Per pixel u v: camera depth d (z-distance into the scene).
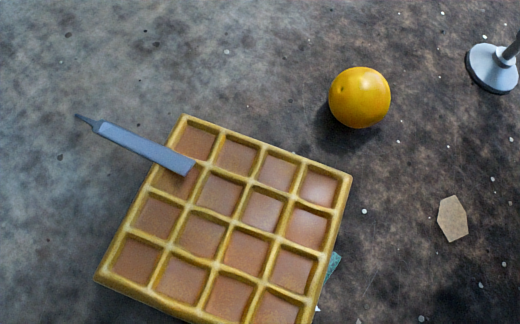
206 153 0.330
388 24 0.487
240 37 0.448
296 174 0.325
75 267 0.337
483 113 0.456
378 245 0.379
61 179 0.363
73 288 0.330
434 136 0.434
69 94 0.396
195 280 0.283
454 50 0.487
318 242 0.304
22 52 0.407
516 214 0.412
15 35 0.414
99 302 0.329
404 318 0.357
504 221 0.407
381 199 0.397
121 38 0.428
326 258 0.293
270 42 0.451
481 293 0.374
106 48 0.421
